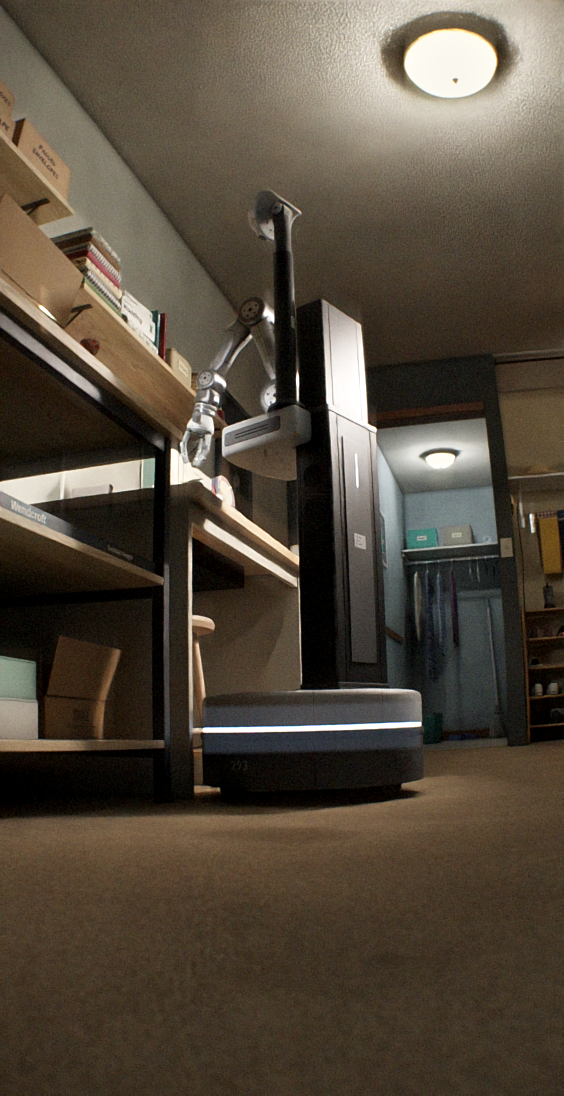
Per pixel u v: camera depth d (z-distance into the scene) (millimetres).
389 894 667
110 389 1551
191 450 3343
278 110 2702
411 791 1788
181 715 1785
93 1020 342
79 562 1491
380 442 6390
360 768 1565
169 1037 326
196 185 3162
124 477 2851
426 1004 366
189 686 1798
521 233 3504
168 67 2430
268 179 3142
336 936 527
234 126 2788
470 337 4605
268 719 1592
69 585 1721
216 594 2891
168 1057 300
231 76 2501
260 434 1837
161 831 1151
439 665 7347
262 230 1963
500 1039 304
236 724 1630
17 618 1969
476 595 7387
